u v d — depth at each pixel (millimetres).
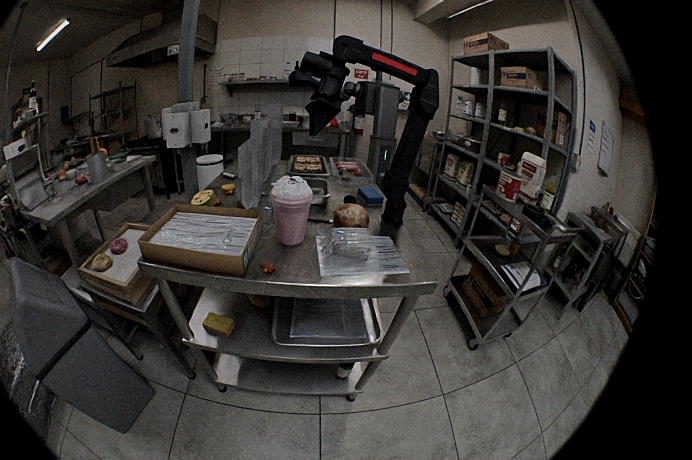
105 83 2611
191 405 708
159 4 1941
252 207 714
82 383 323
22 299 198
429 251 1978
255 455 534
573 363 430
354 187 925
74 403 238
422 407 725
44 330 249
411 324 1250
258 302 764
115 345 864
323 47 2579
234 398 801
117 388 480
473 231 2027
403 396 809
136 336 981
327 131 2413
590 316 657
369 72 2710
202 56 2474
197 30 1959
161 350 954
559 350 631
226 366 825
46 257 1033
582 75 496
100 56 2349
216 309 738
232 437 602
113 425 364
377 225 657
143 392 617
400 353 1063
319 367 866
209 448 519
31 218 450
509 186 927
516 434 304
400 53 2551
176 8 1964
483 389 701
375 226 651
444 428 572
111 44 2288
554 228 541
